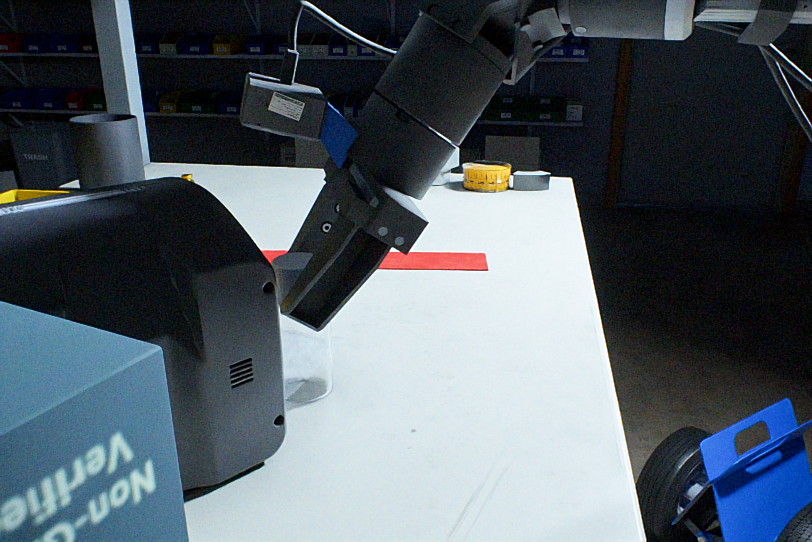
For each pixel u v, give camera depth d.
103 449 0.080
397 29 4.024
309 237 0.430
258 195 0.910
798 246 3.516
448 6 0.352
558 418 0.416
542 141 4.106
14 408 0.072
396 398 0.437
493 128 4.129
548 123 3.773
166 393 0.088
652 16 0.336
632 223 3.894
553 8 0.351
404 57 0.373
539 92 4.011
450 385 0.452
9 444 0.069
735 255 3.390
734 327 2.629
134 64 1.038
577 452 0.384
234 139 4.433
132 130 0.865
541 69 3.965
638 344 2.498
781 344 2.496
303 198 0.895
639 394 2.175
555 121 3.759
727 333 2.581
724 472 1.276
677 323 2.663
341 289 0.395
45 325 0.091
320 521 0.333
